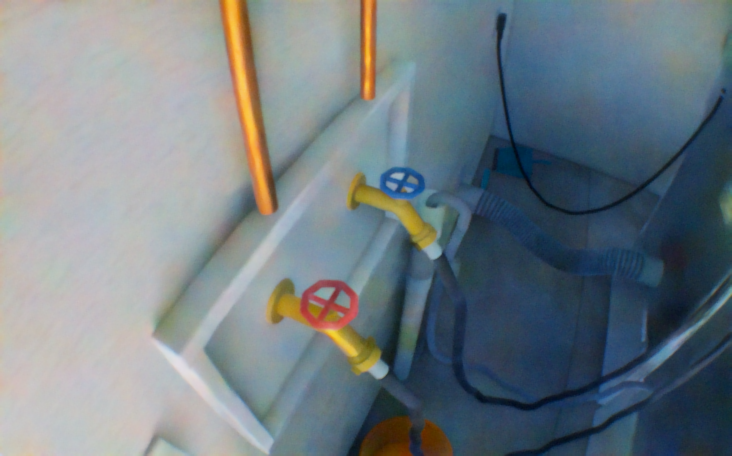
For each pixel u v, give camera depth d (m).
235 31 0.199
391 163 0.619
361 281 0.618
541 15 1.878
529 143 2.482
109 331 0.207
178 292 0.265
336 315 0.382
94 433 0.201
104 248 0.191
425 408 1.418
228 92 0.250
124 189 0.194
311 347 0.543
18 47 0.104
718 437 0.519
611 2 1.619
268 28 0.261
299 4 0.282
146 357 0.245
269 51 0.273
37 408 0.153
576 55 1.939
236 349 0.359
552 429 1.323
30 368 0.149
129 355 0.228
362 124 0.405
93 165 0.169
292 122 0.339
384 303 0.975
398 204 0.501
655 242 1.328
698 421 0.631
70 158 0.153
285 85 0.309
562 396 0.928
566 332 1.612
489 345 1.590
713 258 0.834
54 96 0.133
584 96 2.083
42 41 0.115
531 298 1.738
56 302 0.164
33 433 0.149
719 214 0.847
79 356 0.185
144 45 0.171
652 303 1.194
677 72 1.659
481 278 1.817
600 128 2.164
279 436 0.465
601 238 1.975
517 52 2.103
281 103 0.313
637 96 1.900
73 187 0.160
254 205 0.327
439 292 1.050
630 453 0.905
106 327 0.204
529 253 1.911
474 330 1.639
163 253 0.240
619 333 1.414
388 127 0.570
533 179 2.282
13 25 0.097
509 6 1.729
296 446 0.665
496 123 2.496
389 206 0.505
